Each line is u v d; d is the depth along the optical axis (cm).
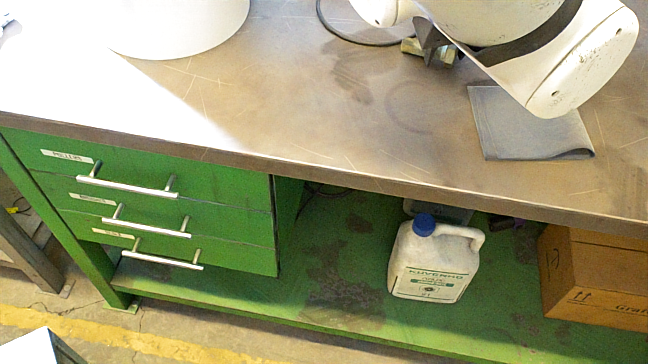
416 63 81.4
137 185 83.8
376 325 131.2
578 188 68.7
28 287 152.8
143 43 77.2
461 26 31.2
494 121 74.2
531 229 148.8
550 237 136.7
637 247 123.6
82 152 85.5
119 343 144.4
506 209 69.4
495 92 77.7
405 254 119.3
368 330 130.4
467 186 68.3
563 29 33.8
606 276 119.0
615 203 67.5
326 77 79.0
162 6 72.1
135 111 73.8
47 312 148.7
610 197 68.0
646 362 128.1
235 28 83.7
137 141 73.0
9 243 125.9
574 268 120.0
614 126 75.2
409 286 128.8
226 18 80.1
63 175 93.1
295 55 81.6
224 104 75.2
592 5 35.4
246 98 76.0
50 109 73.5
